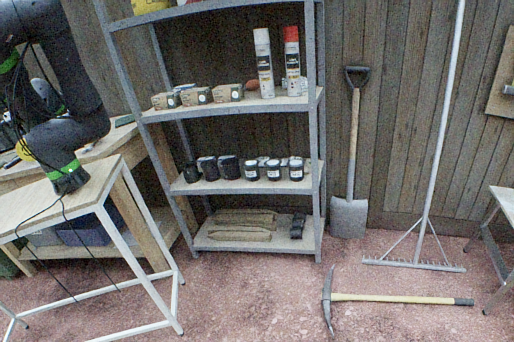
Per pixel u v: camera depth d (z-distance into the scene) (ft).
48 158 2.539
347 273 5.949
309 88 3.364
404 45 3.657
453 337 5.044
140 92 4.419
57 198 2.875
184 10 2.553
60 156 2.618
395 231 6.785
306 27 2.742
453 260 6.203
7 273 5.897
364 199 5.802
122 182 4.176
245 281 5.848
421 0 3.086
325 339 5.047
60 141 2.510
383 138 5.010
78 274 6.189
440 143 4.313
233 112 3.685
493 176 5.290
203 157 5.260
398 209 6.287
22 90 1.963
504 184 5.383
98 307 5.550
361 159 5.424
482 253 6.371
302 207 6.511
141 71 4.091
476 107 4.270
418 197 5.971
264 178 4.939
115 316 5.395
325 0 3.231
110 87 4.283
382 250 6.371
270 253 6.333
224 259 6.258
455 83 4.020
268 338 5.066
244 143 5.314
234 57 3.985
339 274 5.933
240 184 4.839
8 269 5.799
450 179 5.524
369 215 6.509
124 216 4.560
